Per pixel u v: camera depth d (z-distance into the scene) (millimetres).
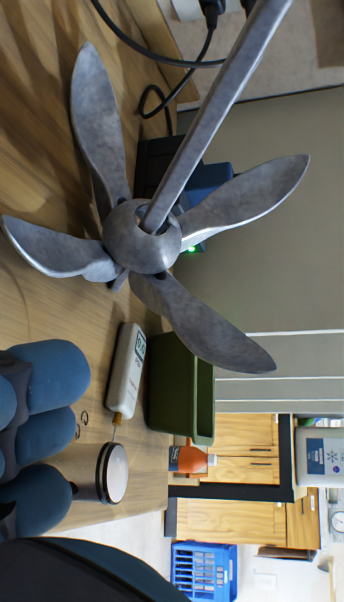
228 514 3154
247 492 1756
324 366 1028
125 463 404
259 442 3204
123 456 402
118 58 582
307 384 1397
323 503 3011
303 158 497
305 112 753
